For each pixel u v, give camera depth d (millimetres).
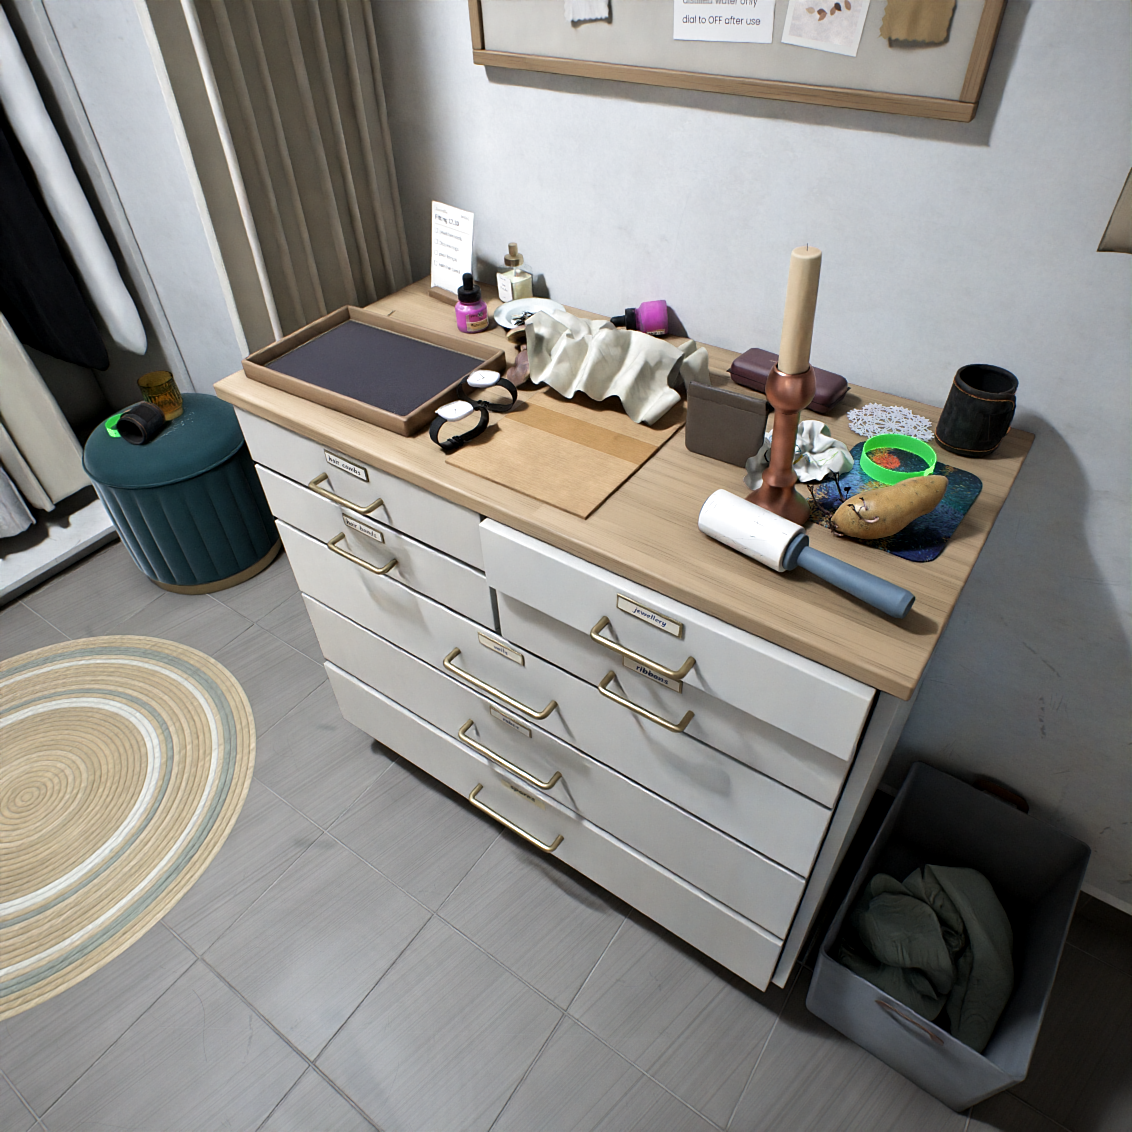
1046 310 923
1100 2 750
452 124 1256
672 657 862
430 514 1015
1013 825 1355
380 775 1701
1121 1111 1218
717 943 1237
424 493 995
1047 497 1048
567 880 1515
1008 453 966
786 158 994
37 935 1462
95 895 1514
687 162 1070
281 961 1418
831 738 788
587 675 1012
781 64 924
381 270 1410
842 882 1497
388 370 1150
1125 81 771
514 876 1523
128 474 1862
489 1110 1242
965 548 840
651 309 1184
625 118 1085
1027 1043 1092
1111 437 961
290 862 1558
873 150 932
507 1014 1344
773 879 1041
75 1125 1243
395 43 1231
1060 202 857
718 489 928
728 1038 1308
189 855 1569
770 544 794
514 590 969
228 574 2103
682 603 826
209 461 1918
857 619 769
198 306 2029
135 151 1799
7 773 1724
